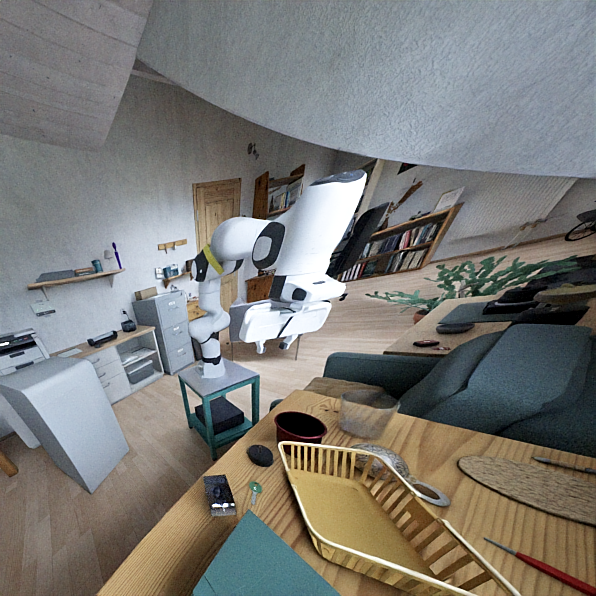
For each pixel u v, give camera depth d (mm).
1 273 1852
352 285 4188
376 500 381
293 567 270
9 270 1874
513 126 736
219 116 2703
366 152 884
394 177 3962
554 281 2082
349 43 867
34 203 1877
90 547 1080
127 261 2435
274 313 475
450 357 713
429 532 355
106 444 1327
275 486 429
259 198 3327
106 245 2261
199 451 1410
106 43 1375
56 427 1039
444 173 3707
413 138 821
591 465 418
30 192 1853
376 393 936
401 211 4009
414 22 790
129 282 2513
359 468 420
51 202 1936
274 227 448
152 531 408
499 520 365
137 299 2532
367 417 540
